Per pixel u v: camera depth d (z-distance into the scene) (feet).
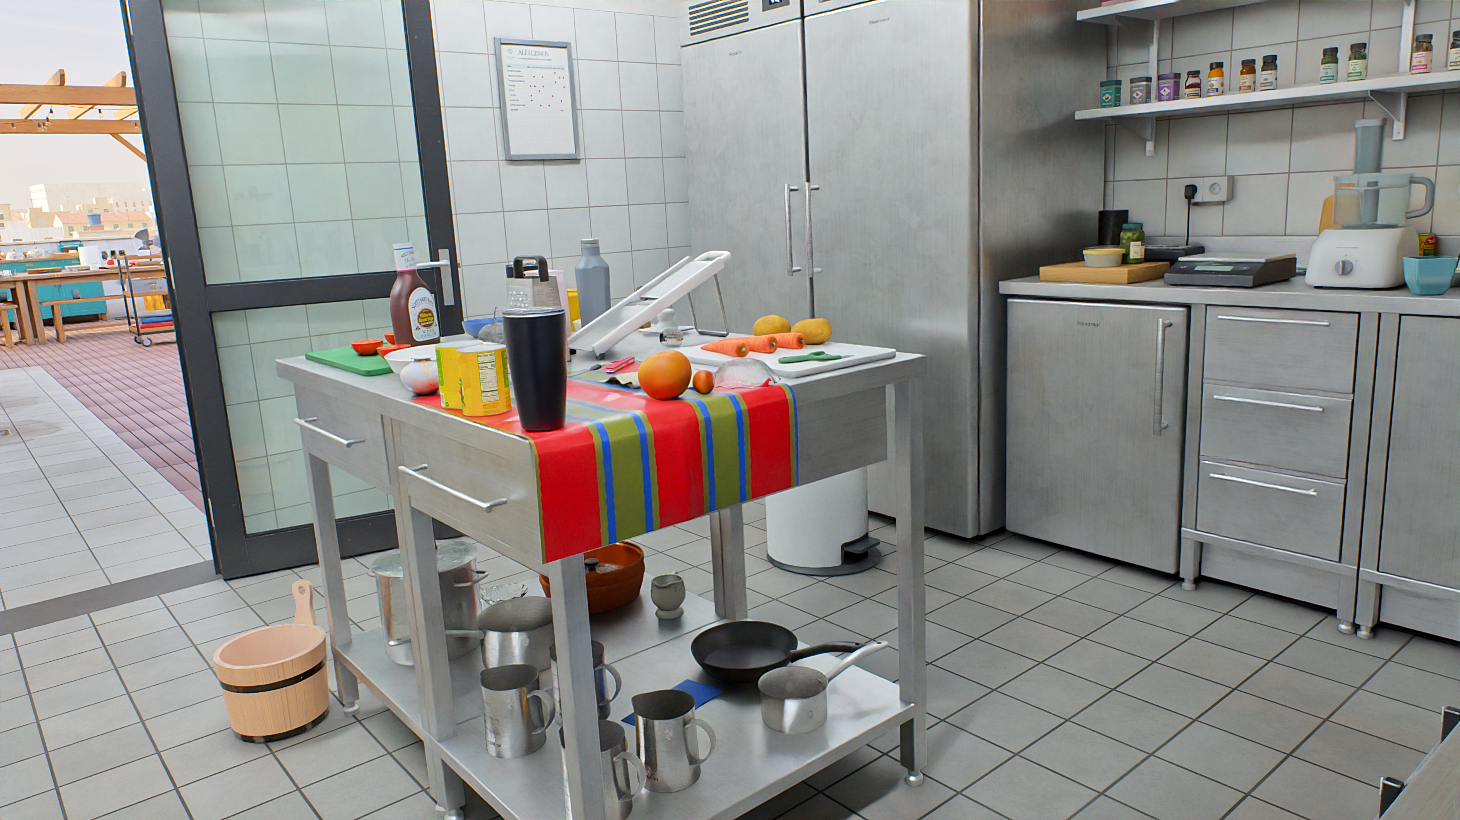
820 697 6.270
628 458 4.712
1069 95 11.078
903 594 6.435
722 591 7.992
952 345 10.635
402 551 6.264
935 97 10.258
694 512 5.008
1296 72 10.082
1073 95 11.129
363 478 6.632
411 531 6.076
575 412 4.957
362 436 6.461
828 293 11.939
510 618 7.713
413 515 6.051
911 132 10.572
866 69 10.899
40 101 31.624
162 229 10.590
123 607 10.531
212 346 10.680
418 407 5.363
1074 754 6.961
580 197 13.604
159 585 11.121
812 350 6.292
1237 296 8.670
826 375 5.646
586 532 4.612
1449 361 7.628
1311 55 9.952
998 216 10.508
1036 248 11.035
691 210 13.712
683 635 7.739
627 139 13.976
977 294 10.448
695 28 13.002
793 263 12.320
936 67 10.185
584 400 5.248
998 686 7.954
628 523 4.763
